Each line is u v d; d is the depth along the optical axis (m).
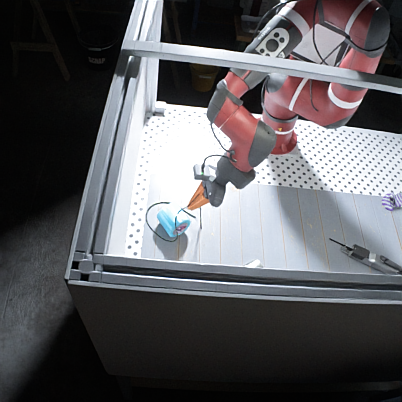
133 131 1.166
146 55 0.747
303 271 0.522
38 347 1.732
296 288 0.506
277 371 0.897
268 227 1.350
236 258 1.264
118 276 0.484
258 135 0.952
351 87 1.033
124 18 3.427
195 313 0.541
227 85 0.946
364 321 0.569
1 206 2.144
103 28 2.889
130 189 1.263
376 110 3.119
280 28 0.907
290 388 1.562
